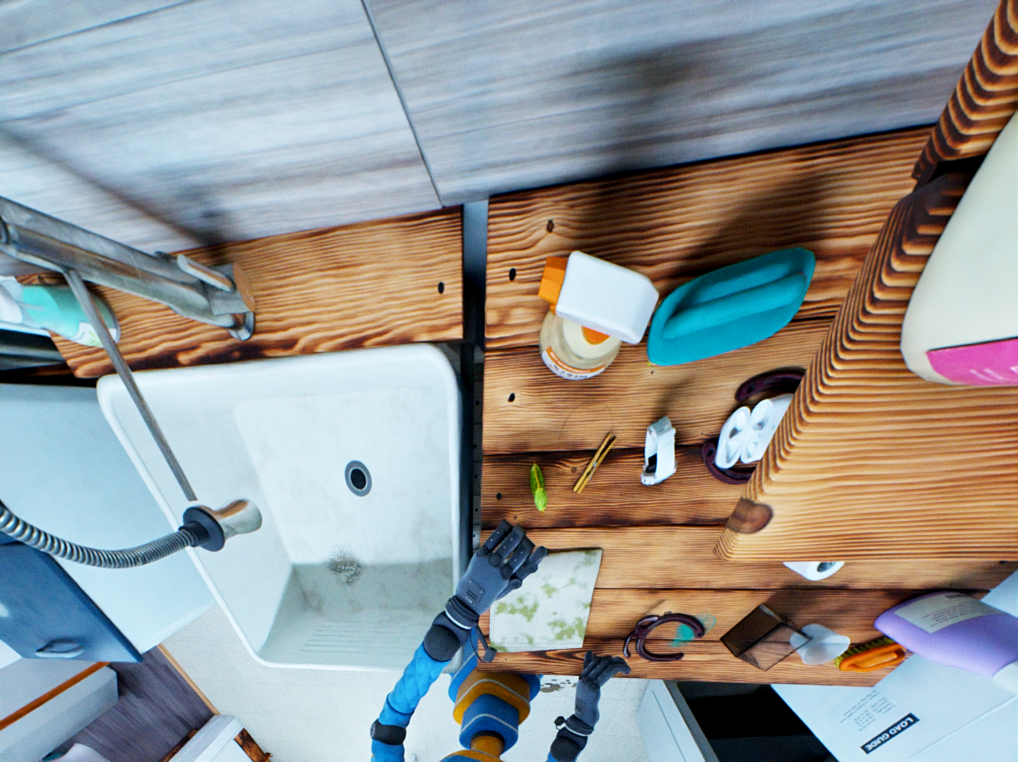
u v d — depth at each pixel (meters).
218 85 0.207
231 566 0.773
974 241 0.097
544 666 0.752
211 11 0.170
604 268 0.219
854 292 0.123
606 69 0.215
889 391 0.131
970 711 0.559
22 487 0.583
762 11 0.189
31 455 0.590
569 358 0.332
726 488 0.475
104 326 0.289
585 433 0.452
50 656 0.771
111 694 2.305
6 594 0.692
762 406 0.399
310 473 0.799
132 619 0.773
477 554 0.470
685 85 0.230
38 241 0.242
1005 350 0.097
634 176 0.314
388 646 0.904
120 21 0.173
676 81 0.227
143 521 0.779
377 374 0.514
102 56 0.187
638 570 0.573
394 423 0.708
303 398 0.697
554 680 1.786
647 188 0.317
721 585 0.573
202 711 2.458
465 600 0.529
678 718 1.345
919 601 0.535
